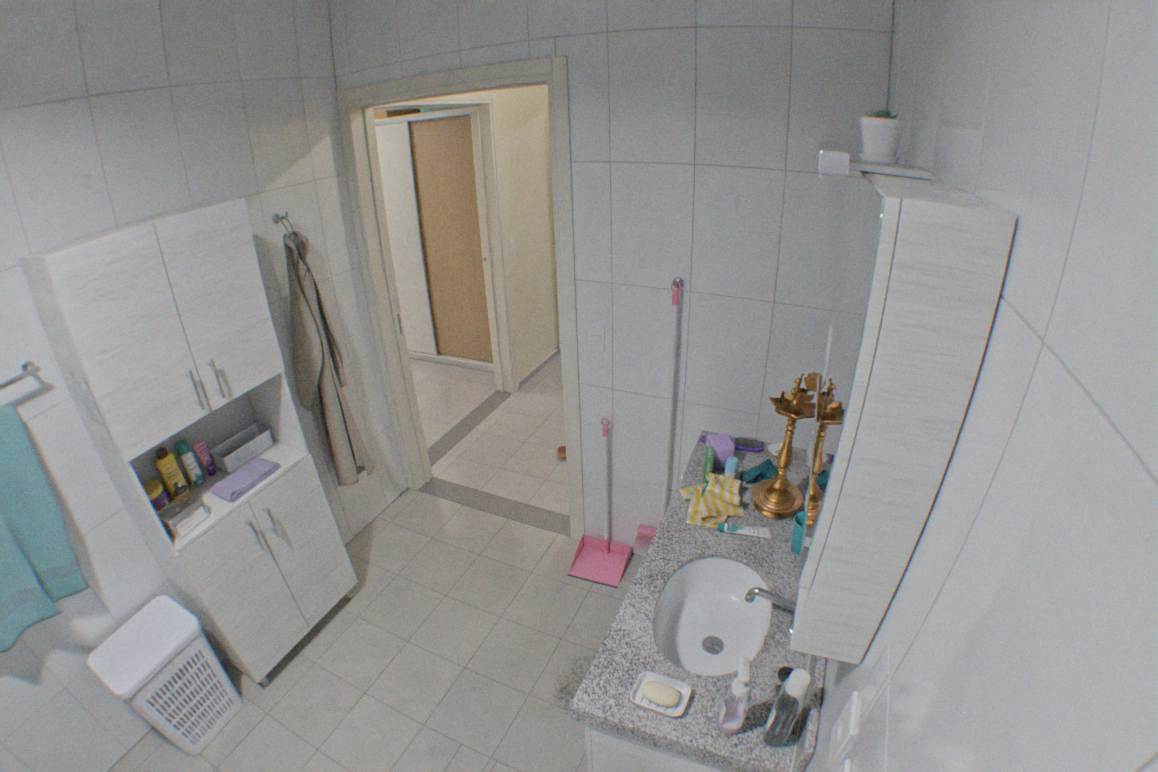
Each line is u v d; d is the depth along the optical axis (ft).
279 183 6.379
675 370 6.764
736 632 4.498
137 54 4.167
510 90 10.888
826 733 2.594
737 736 3.164
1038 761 0.707
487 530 9.136
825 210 5.166
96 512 4.720
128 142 4.391
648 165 5.721
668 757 3.445
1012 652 0.954
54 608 3.887
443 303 14.336
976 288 1.458
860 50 4.295
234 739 5.427
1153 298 0.660
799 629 2.387
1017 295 1.306
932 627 1.525
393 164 12.828
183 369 4.685
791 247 5.495
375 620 7.349
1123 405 0.731
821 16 4.289
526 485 10.244
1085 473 0.833
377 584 7.991
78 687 4.444
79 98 3.769
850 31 4.247
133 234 3.934
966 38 1.814
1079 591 0.762
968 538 1.414
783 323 5.915
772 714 2.971
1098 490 0.774
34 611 3.784
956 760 1.035
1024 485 1.107
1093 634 0.680
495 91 10.356
